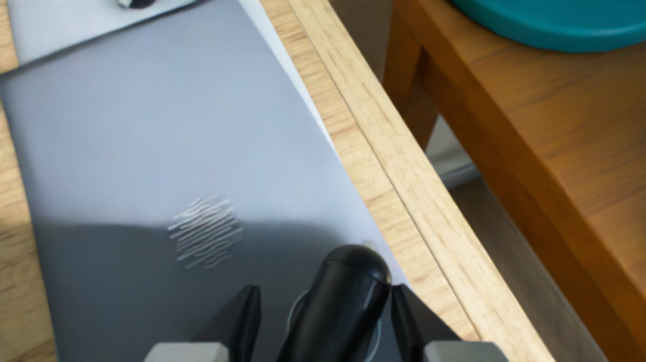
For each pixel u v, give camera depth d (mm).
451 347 83
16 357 127
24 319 132
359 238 138
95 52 175
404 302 111
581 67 232
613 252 188
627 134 213
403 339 102
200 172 151
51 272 136
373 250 120
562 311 899
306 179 148
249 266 136
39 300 134
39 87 168
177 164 152
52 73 170
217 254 137
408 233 141
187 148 155
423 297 132
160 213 144
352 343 105
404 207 146
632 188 201
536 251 297
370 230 139
